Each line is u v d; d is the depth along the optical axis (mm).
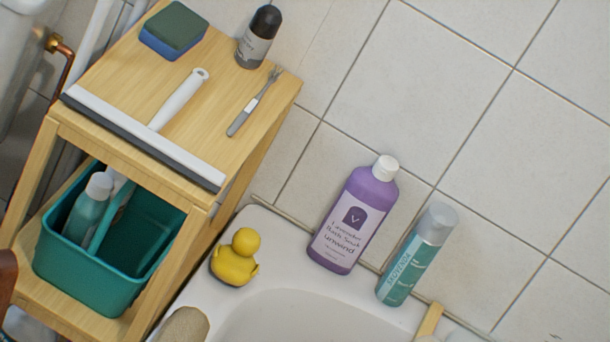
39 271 2148
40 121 2428
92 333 2123
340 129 2225
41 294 2137
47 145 1957
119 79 2023
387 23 2101
